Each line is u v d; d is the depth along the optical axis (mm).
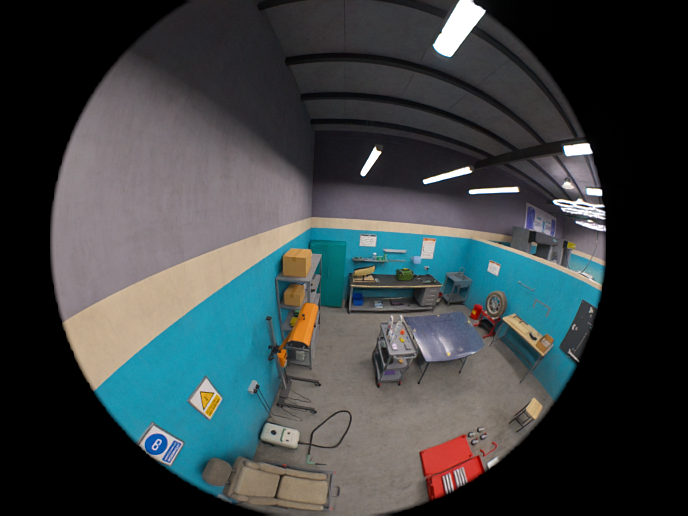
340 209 4200
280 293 2163
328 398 1712
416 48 815
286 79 1440
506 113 1007
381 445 874
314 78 1710
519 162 2210
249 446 664
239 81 713
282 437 868
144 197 364
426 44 694
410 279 3960
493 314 2331
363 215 4181
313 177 4086
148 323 354
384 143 3729
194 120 515
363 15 511
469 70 767
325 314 3966
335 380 2061
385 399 1621
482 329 2615
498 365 1427
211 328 787
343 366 2364
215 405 570
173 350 451
